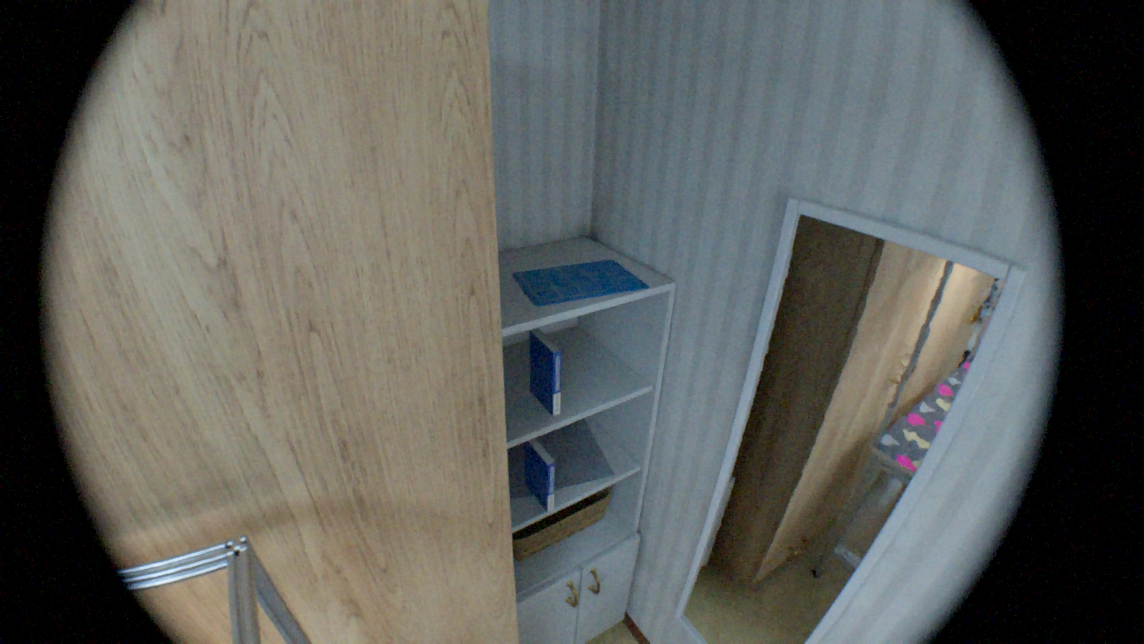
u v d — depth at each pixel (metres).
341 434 0.500
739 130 0.812
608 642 1.608
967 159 0.508
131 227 0.324
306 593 0.562
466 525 0.669
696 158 0.917
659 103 0.971
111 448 0.370
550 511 1.143
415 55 0.389
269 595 0.418
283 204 0.381
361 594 0.615
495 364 0.574
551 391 1.012
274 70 0.338
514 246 1.208
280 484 0.483
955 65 0.488
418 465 0.575
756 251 0.840
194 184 0.339
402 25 0.373
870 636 0.742
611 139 1.142
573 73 1.098
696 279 0.992
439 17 0.385
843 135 0.649
